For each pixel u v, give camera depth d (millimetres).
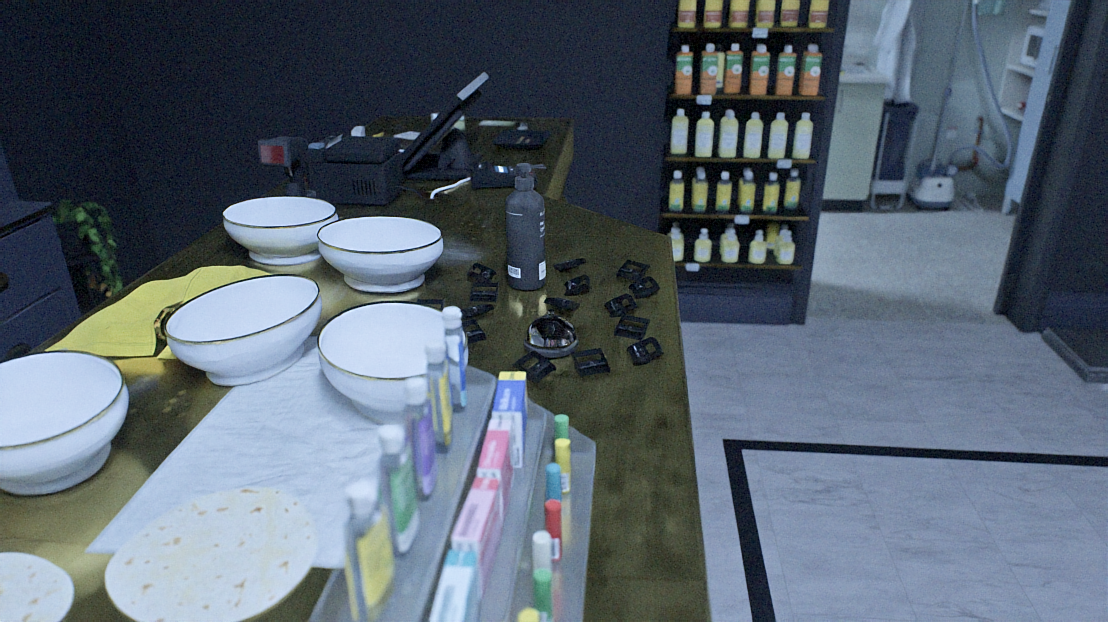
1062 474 2676
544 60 3329
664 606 738
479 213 1815
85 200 3379
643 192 3532
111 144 3536
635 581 768
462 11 3275
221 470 932
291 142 1661
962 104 5392
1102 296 3532
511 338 1241
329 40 3376
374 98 3464
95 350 1187
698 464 2740
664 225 3588
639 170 3491
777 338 3605
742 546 2367
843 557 2323
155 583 765
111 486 907
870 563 2300
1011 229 4940
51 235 2579
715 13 2966
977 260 4466
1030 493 2586
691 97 3083
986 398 3123
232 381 1105
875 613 2129
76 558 801
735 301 3691
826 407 3070
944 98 5029
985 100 5368
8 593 756
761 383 3239
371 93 3456
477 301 1370
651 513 859
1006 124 4975
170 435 1001
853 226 5011
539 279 1408
